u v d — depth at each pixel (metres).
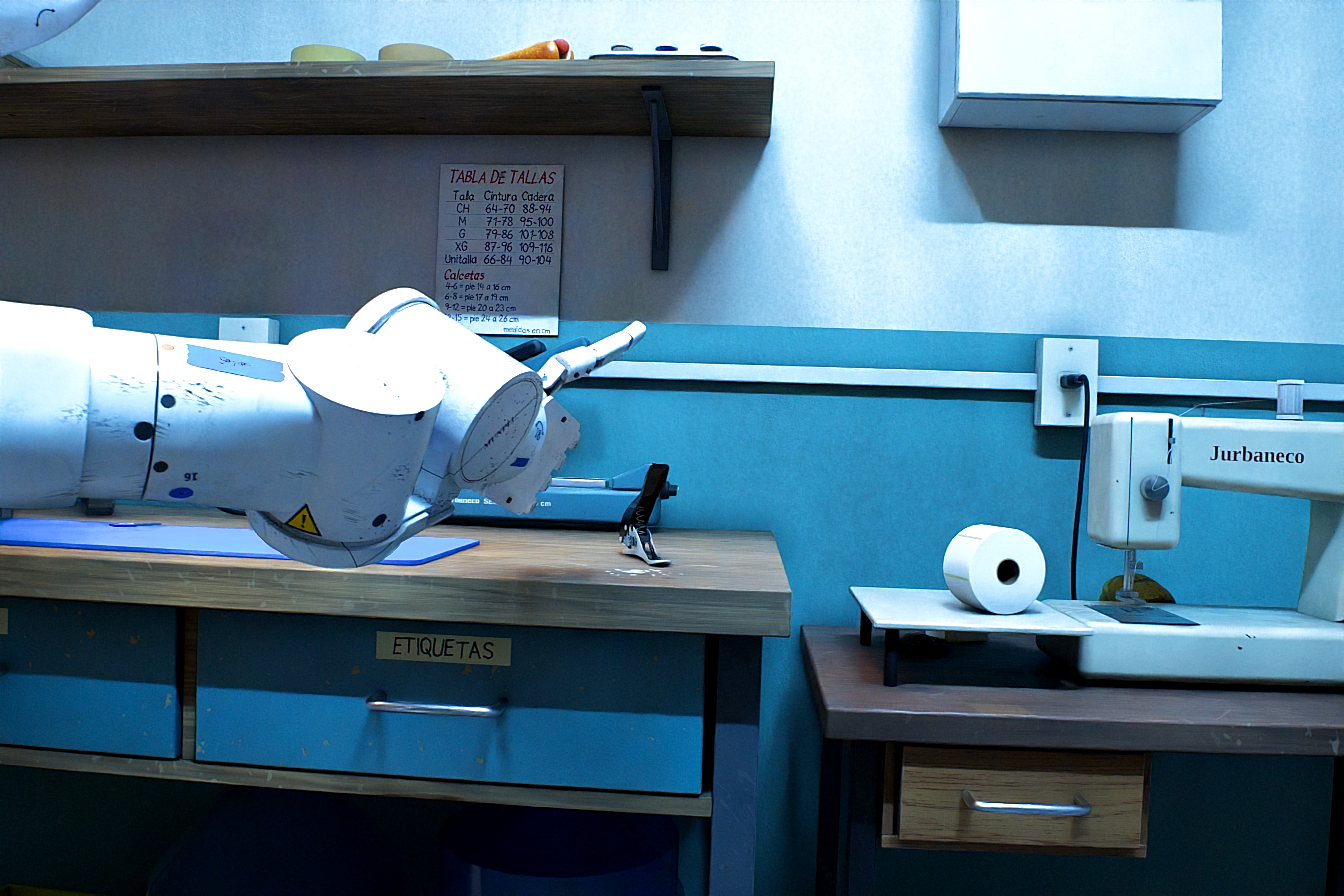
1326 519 1.097
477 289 1.410
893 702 0.947
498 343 1.412
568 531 1.264
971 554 1.051
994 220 1.365
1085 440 1.240
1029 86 1.233
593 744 0.824
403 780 0.837
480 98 1.259
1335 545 1.074
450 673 0.833
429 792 0.836
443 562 0.892
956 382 1.354
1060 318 1.359
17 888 1.307
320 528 0.502
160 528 1.054
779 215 1.386
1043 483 1.360
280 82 1.214
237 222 1.439
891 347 1.374
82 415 0.416
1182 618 1.059
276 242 1.435
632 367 1.385
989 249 1.366
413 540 1.033
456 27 1.418
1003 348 1.364
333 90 1.240
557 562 0.924
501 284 1.408
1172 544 1.063
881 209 1.376
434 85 1.216
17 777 1.460
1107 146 1.355
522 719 0.829
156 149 1.448
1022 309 1.362
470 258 1.411
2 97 1.275
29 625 0.859
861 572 1.376
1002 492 1.363
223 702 0.846
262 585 0.815
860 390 1.377
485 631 0.831
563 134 1.398
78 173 1.457
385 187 1.424
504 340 1.411
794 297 1.384
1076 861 1.354
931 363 1.371
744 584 0.814
